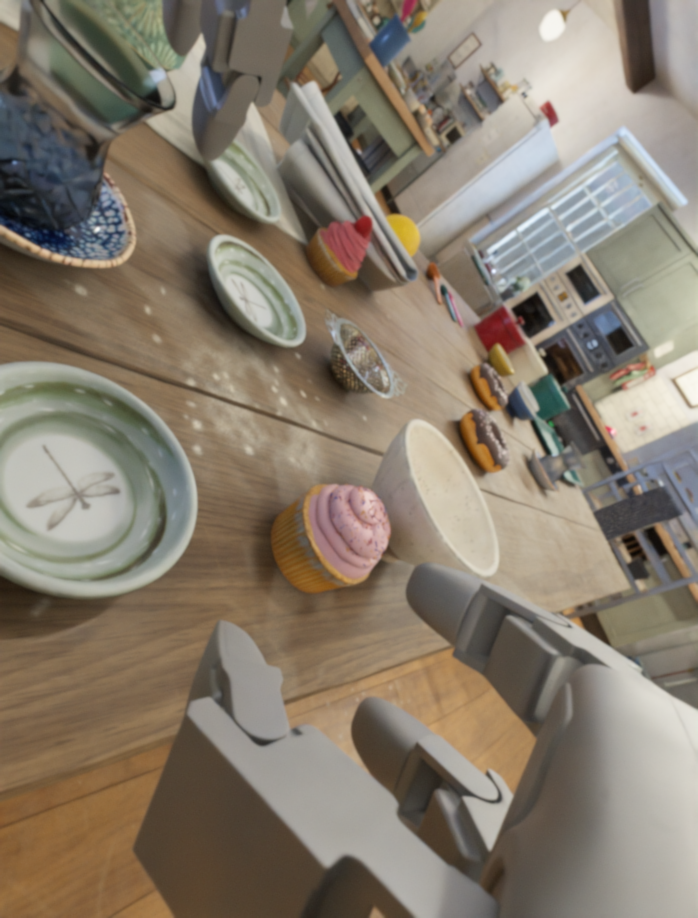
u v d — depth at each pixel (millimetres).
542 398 1502
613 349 4312
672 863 56
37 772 145
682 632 4099
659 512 2387
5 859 705
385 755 163
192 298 325
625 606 3873
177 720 186
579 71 5539
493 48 6308
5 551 153
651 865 56
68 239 248
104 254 250
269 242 474
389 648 318
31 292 224
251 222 461
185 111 457
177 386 276
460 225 5940
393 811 78
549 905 54
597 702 85
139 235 310
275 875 67
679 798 64
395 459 317
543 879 58
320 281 537
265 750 80
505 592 158
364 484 397
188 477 216
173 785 80
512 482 831
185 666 198
